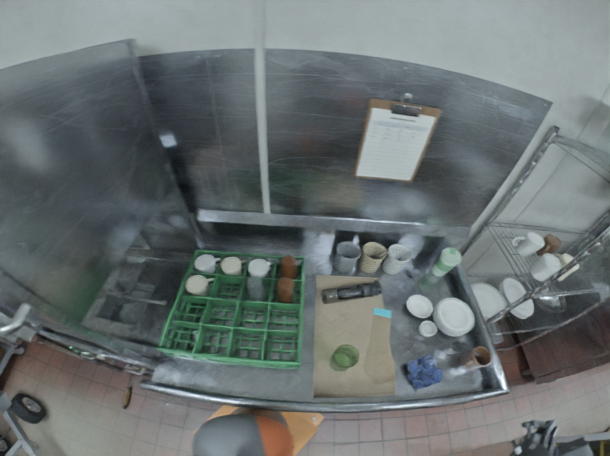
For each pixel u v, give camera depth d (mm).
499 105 622
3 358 1027
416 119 681
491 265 1310
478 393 644
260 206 1020
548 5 365
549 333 1223
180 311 888
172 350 708
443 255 1041
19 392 985
